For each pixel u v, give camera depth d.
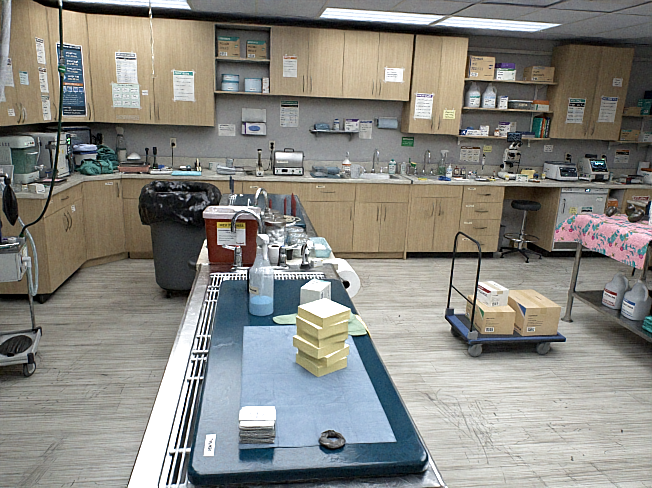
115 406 2.819
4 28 2.293
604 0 3.909
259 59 5.353
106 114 5.287
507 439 2.672
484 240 5.926
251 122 5.793
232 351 1.486
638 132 6.275
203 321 1.804
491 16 4.818
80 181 4.787
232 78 5.421
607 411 2.966
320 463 1.032
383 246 5.774
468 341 3.474
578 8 4.326
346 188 5.542
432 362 3.463
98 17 5.047
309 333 1.350
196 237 4.230
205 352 1.556
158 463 1.056
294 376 1.360
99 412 2.759
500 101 5.957
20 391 2.925
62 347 3.461
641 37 5.669
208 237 2.365
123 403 2.850
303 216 3.513
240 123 5.811
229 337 1.574
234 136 5.839
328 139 5.993
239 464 1.020
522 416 2.882
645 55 6.255
